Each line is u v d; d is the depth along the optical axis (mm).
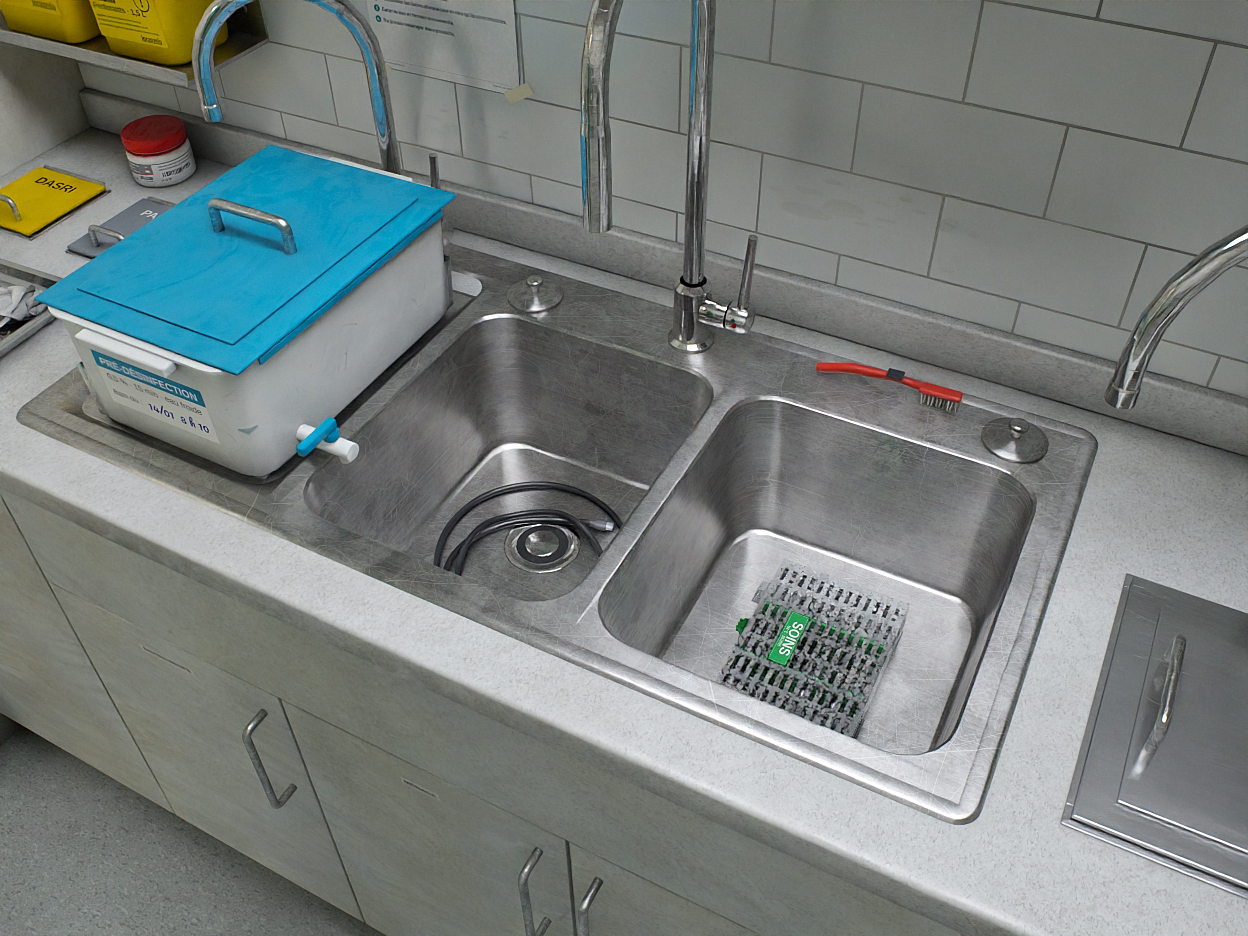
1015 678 940
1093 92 1007
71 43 1442
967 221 1145
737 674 1140
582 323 1319
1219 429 1134
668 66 1199
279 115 1528
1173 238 1054
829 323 1287
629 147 1288
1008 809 855
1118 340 1146
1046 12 984
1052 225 1104
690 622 1235
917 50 1061
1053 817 849
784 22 1107
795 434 1234
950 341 1224
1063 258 1120
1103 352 1162
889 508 1230
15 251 1461
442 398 1312
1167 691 877
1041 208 1099
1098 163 1045
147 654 1346
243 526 1088
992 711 917
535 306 1335
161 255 1160
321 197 1242
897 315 1236
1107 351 1159
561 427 1405
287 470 1151
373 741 1177
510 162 1386
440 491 1363
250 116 1557
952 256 1178
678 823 970
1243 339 1081
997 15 1006
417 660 969
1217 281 1059
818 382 1233
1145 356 895
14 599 1465
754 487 1295
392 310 1232
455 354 1311
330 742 1237
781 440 1248
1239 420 1117
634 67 1219
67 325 1115
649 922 1129
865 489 1231
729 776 881
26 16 1445
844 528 1278
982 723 910
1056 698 929
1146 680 928
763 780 878
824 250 1249
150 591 1218
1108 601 1004
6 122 1594
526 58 1279
